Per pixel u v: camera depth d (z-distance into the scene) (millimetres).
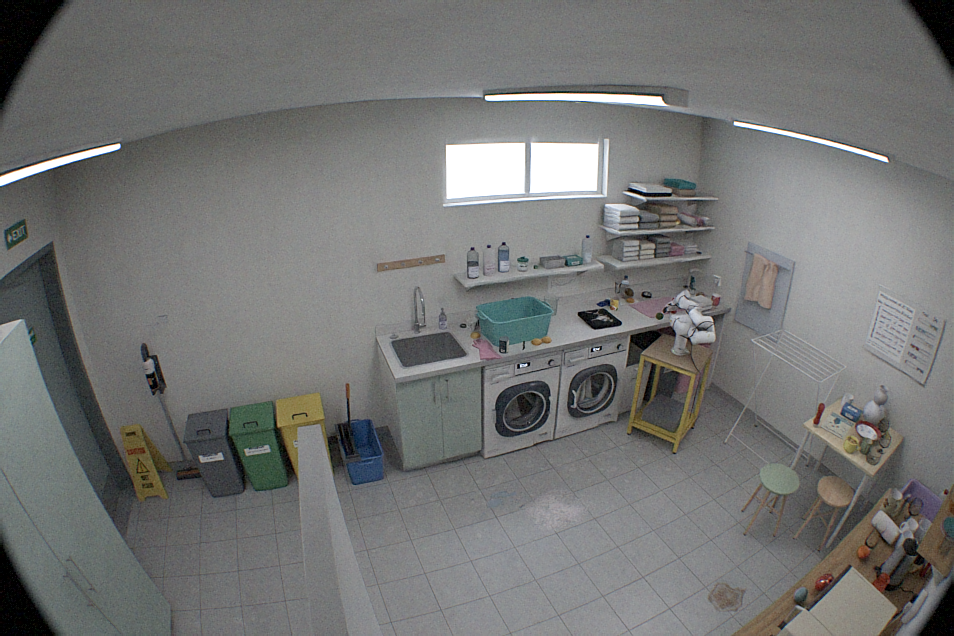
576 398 3678
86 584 1237
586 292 4196
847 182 2697
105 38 183
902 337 2427
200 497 3091
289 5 252
